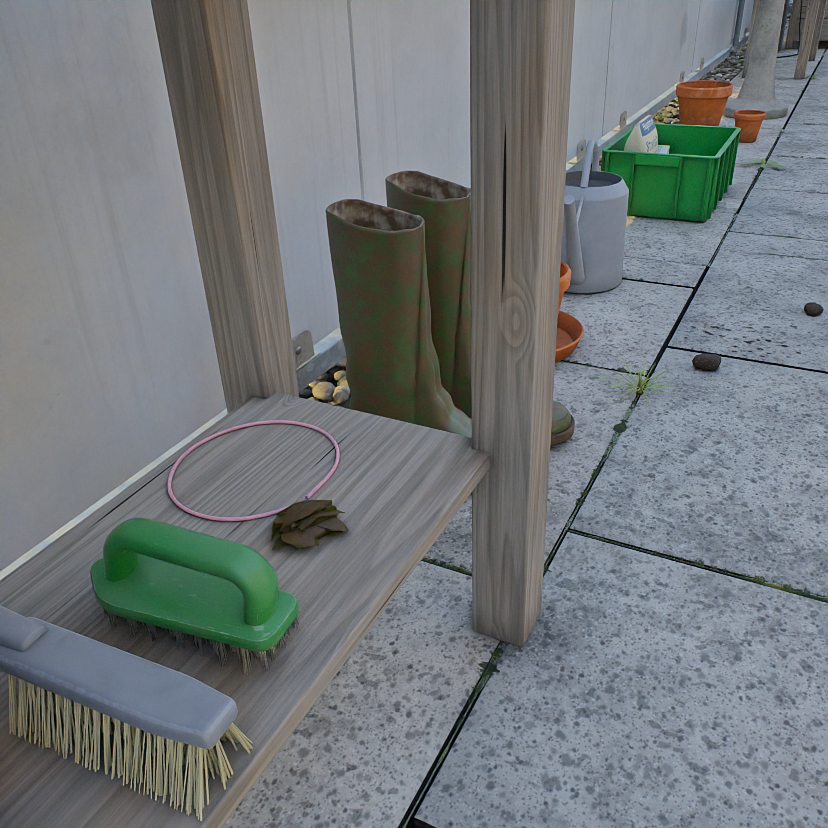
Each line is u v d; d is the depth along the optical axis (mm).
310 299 1274
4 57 738
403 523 653
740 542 978
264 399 847
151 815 439
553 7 539
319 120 1197
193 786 453
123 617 537
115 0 833
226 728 427
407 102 1423
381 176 1394
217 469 734
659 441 1183
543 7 535
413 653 845
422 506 672
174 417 1045
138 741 444
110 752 463
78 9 796
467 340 1171
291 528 624
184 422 1064
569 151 2328
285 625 515
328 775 724
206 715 423
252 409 829
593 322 1561
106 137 858
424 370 1058
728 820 672
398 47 1357
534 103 568
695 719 760
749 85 3215
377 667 830
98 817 439
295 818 689
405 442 761
